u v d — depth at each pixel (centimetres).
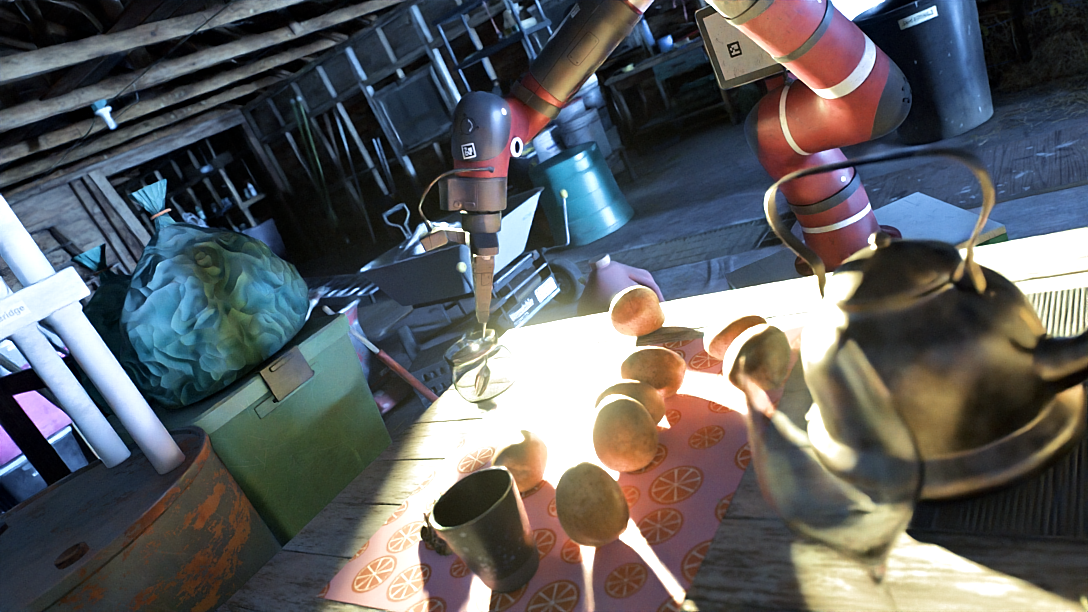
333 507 107.3
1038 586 48.7
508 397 115.0
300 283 167.2
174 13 463.0
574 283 387.0
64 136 632.7
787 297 103.4
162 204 154.9
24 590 90.5
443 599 75.8
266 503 148.7
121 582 90.6
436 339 448.8
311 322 171.6
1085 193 259.1
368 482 109.7
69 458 430.7
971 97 361.1
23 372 226.5
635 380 86.6
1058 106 343.6
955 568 52.7
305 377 153.9
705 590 61.2
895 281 57.9
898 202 162.7
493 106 110.4
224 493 110.0
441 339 444.2
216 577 101.1
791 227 357.4
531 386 114.9
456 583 77.3
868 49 110.1
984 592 50.0
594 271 287.2
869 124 119.4
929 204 154.5
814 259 66.4
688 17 660.4
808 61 107.6
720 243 380.0
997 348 55.0
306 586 90.4
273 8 525.0
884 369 57.2
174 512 98.6
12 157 601.4
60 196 852.6
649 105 722.4
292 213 1072.1
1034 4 381.6
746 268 167.1
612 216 493.4
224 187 1160.1
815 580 57.2
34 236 826.8
